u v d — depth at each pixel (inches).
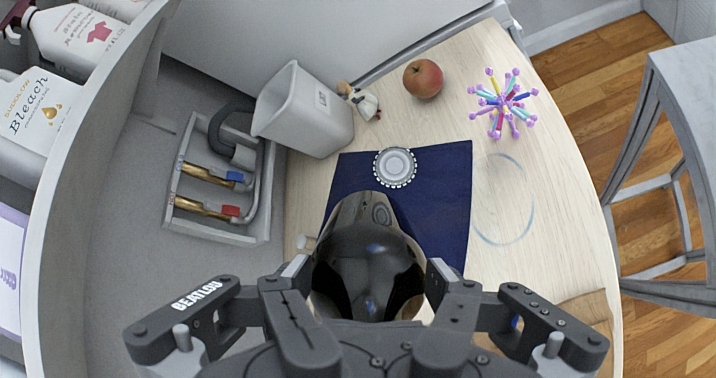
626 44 28.26
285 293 3.08
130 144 14.83
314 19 16.37
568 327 2.12
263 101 20.52
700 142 3.95
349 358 2.19
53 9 3.77
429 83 15.00
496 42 14.52
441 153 15.42
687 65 4.11
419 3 15.49
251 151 21.79
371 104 18.50
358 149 20.43
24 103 3.43
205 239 18.04
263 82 21.31
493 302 3.50
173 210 16.41
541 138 11.46
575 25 35.07
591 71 34.97
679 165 15.55
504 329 3.39
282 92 20.82
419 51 19.65
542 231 10.40
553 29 37.88
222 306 3.47
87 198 8.47
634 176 26.84
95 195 10.48
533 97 12.16
